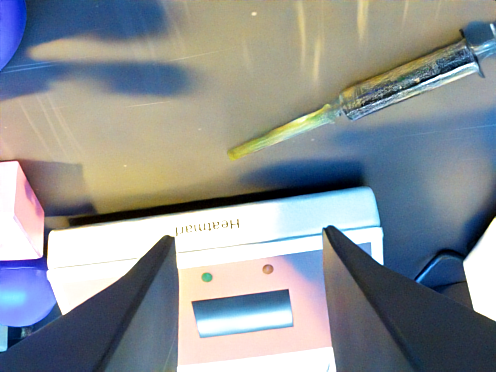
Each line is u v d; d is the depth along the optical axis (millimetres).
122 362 81
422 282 552
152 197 323
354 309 100
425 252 468
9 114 238
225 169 303
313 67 234
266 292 324
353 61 233
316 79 242
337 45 223
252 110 258
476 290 435
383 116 273
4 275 342
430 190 357
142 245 317
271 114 262
